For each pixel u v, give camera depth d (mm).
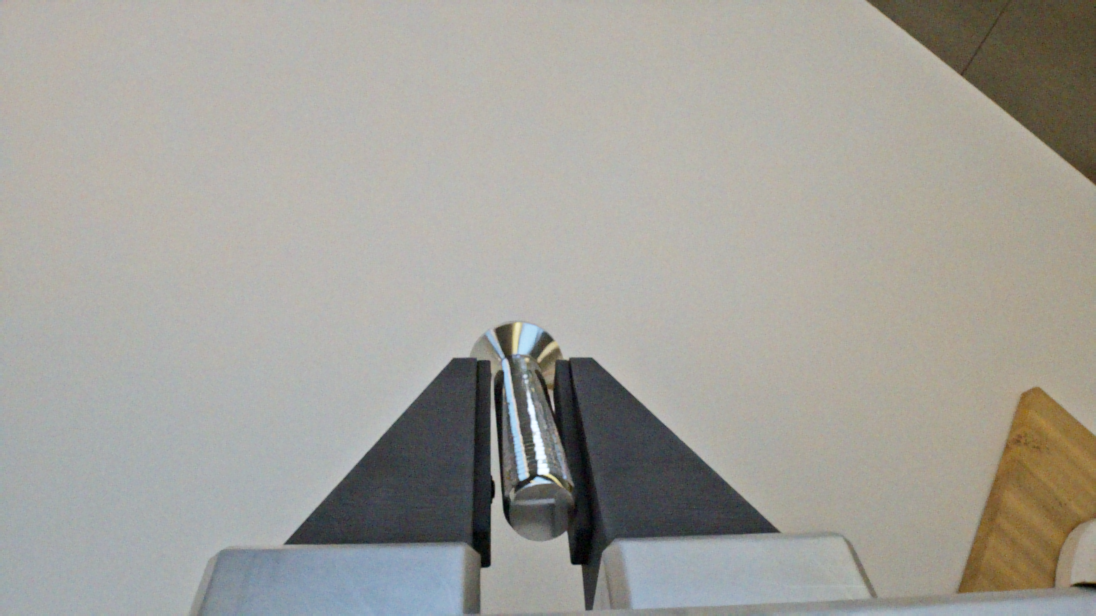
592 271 316
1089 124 2756
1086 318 431
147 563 202
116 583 197
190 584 203
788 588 60
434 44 360
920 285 391
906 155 457
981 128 514
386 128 320
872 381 339
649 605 58
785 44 479
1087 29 3349
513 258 305
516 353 107
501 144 339
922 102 503
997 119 531
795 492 291
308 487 229
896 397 339
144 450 218
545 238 317
